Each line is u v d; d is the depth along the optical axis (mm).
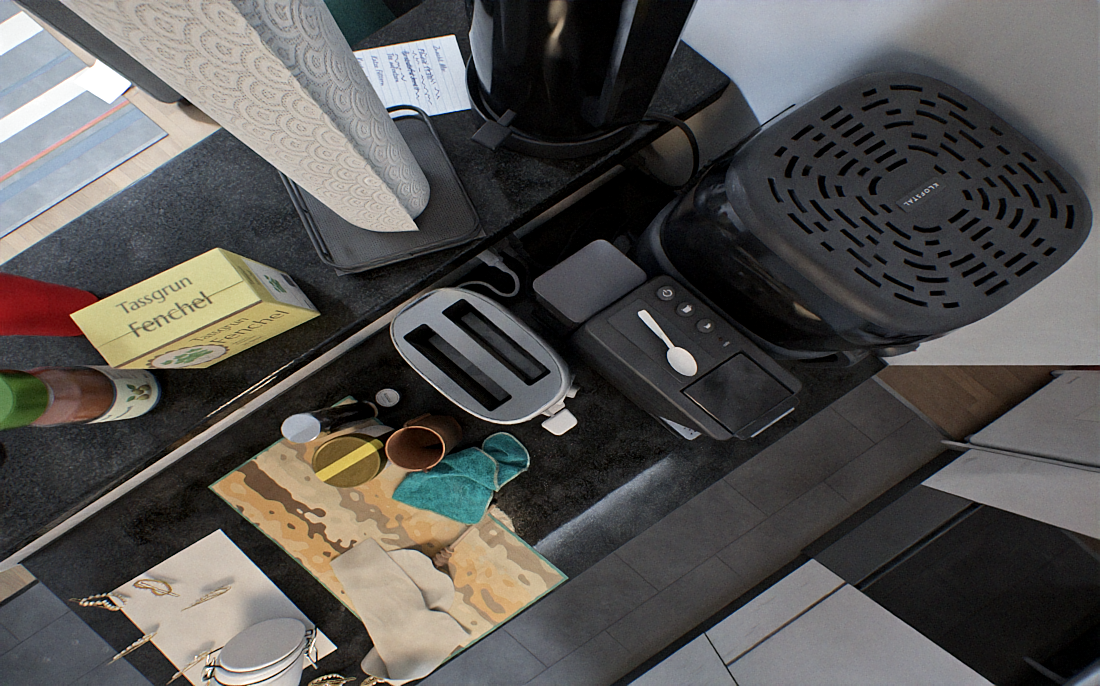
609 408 529
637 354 307
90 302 324
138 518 522
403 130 334
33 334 303
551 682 1372
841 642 1008
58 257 338
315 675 511
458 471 484
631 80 206
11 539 326
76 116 1481
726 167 240
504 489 523
